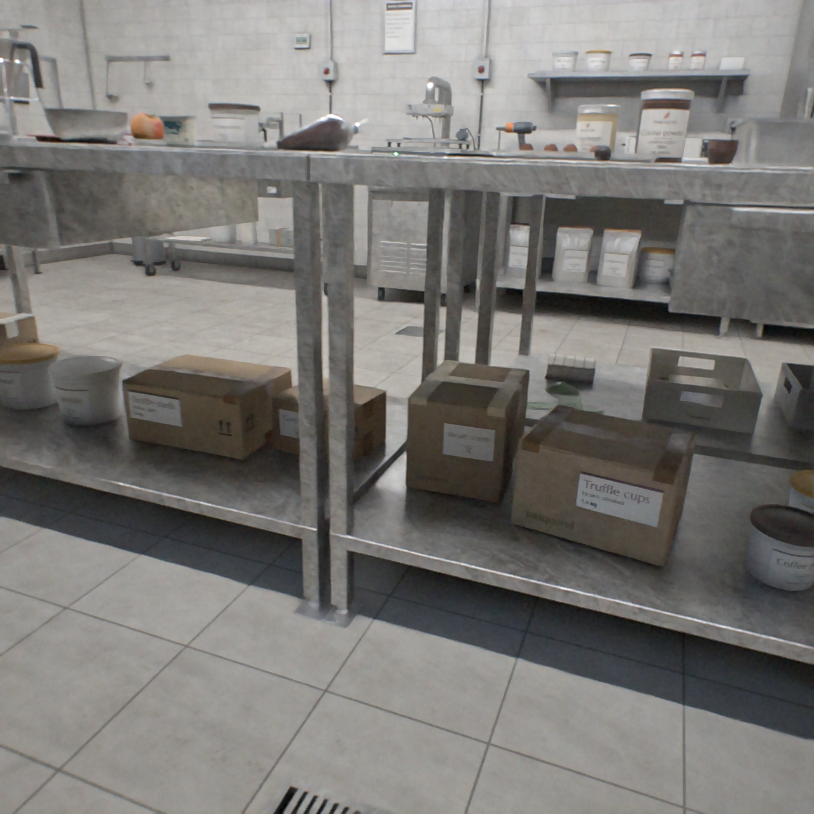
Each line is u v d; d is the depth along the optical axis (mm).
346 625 1366
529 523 1353
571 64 4077
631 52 4125
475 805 1000
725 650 1337
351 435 1263
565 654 1310
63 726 1113
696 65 3860
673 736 1132
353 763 1061
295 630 1351
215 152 1117
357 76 4763
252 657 1276
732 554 1297
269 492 1473
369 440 1673
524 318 2525
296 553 1611
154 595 1444
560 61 4073
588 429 1367
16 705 1152
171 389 1623
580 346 3504
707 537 1353
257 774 1038
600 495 1260
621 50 4140
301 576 1524
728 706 1199
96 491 1870
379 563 1582
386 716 1152
